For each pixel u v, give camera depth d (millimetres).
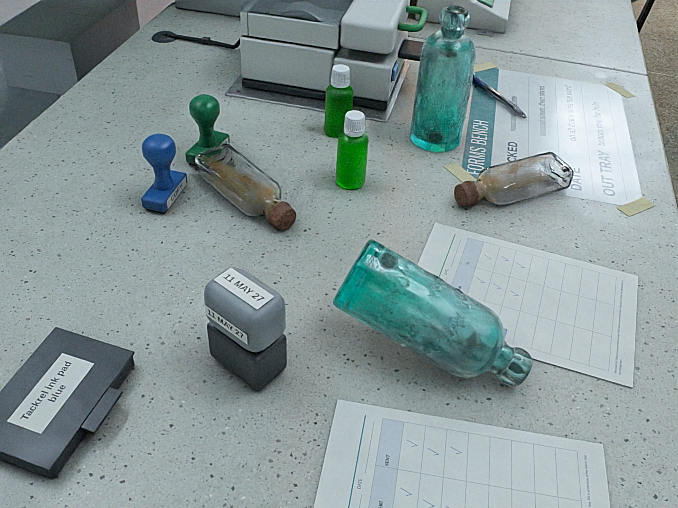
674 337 614
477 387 561
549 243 706
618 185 792
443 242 696
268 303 499
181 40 1023
